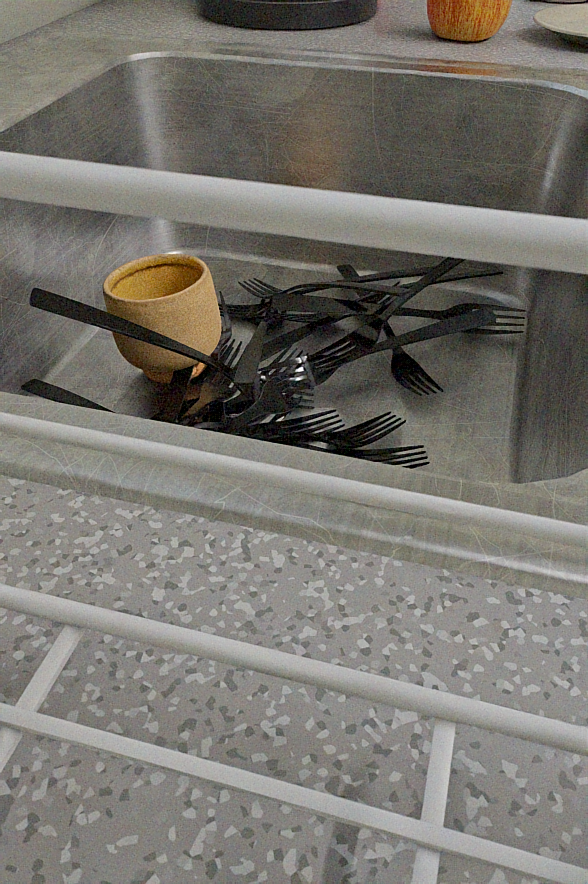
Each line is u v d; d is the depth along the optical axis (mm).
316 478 133
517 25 734
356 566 216
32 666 191
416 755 174
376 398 562
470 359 602
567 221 97
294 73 628
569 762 173
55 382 574
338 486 132
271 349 555
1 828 161
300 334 576
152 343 492
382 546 219
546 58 642
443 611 204
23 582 211
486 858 135
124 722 179
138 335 486
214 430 461
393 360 592
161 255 569
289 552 220
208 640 168
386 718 181
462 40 681
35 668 190
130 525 228
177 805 165
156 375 568
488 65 611
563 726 153
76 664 191
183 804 165
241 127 664
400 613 204
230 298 673
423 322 645
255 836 160
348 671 162
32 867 155
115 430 258
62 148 562
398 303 583
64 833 160
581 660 193
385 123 630
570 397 370
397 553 218
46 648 195
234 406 542
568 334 422
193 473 241
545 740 152
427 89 607
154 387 570
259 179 685
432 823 142
